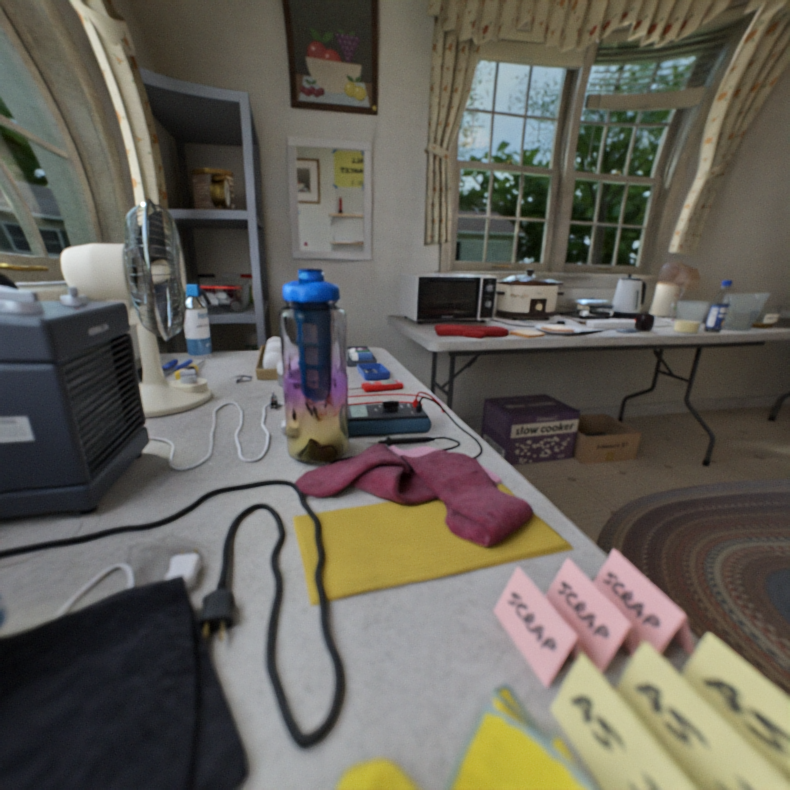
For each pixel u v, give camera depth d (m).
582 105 2.174
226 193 1.477
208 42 1.748
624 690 0.293
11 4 1.059
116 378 0.551
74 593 0.378
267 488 0.555
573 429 2.224
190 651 0.302
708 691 0.297
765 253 2.744
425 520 0.489
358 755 0.259
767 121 2.448
